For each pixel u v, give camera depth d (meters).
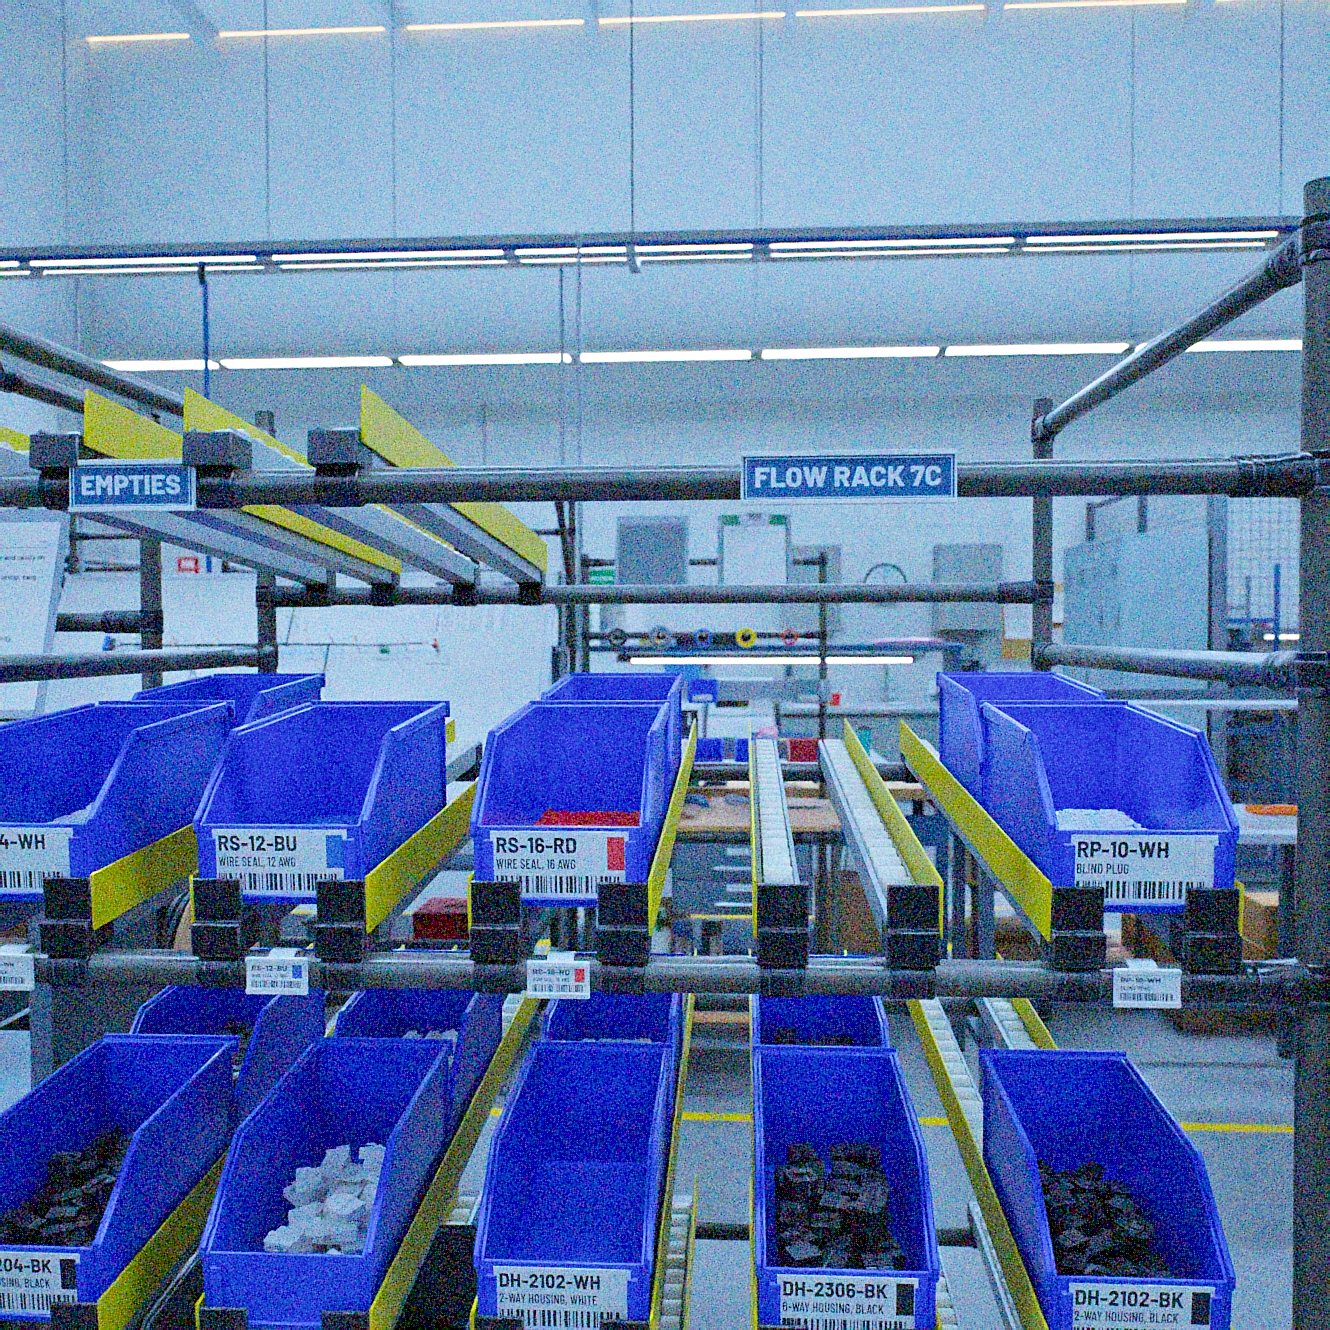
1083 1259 0.972
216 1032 1.416
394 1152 1.010
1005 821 1.084
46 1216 1.025
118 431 0.990
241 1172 1.020
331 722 1.201
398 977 0.937
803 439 9.084
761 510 9.117
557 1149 1.204
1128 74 8.945
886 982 0.914
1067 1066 1.164
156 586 1.672
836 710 8.501
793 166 9.115
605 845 0.928
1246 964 0.904
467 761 1.722
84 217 9.333
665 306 9.202
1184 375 8.976
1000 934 5.014
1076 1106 1.167
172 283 9.436
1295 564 8.883
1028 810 0.995
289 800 1.128
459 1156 1.233
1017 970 0.911
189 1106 1.129
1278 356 8.930
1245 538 8.901
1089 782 1.161
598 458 9.184
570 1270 0.937
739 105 9.128
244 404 9.425
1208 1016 4.372
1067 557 7.713
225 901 0.945
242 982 0.947
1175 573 6.577
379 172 9.312
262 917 0.988
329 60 9.314
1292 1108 3.669
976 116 9.022
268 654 1.774
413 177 9.297
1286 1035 4.100
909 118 9.052
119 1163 1.112
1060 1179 1.094
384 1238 1.000
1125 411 8.931
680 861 3.713
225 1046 1.199
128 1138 1.161
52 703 4.184
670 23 9.145
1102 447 8.948
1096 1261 0.992
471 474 0.925
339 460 0.921
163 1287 1.073
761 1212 0.986
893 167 9.069
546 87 9.216
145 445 1.035
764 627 9.138
